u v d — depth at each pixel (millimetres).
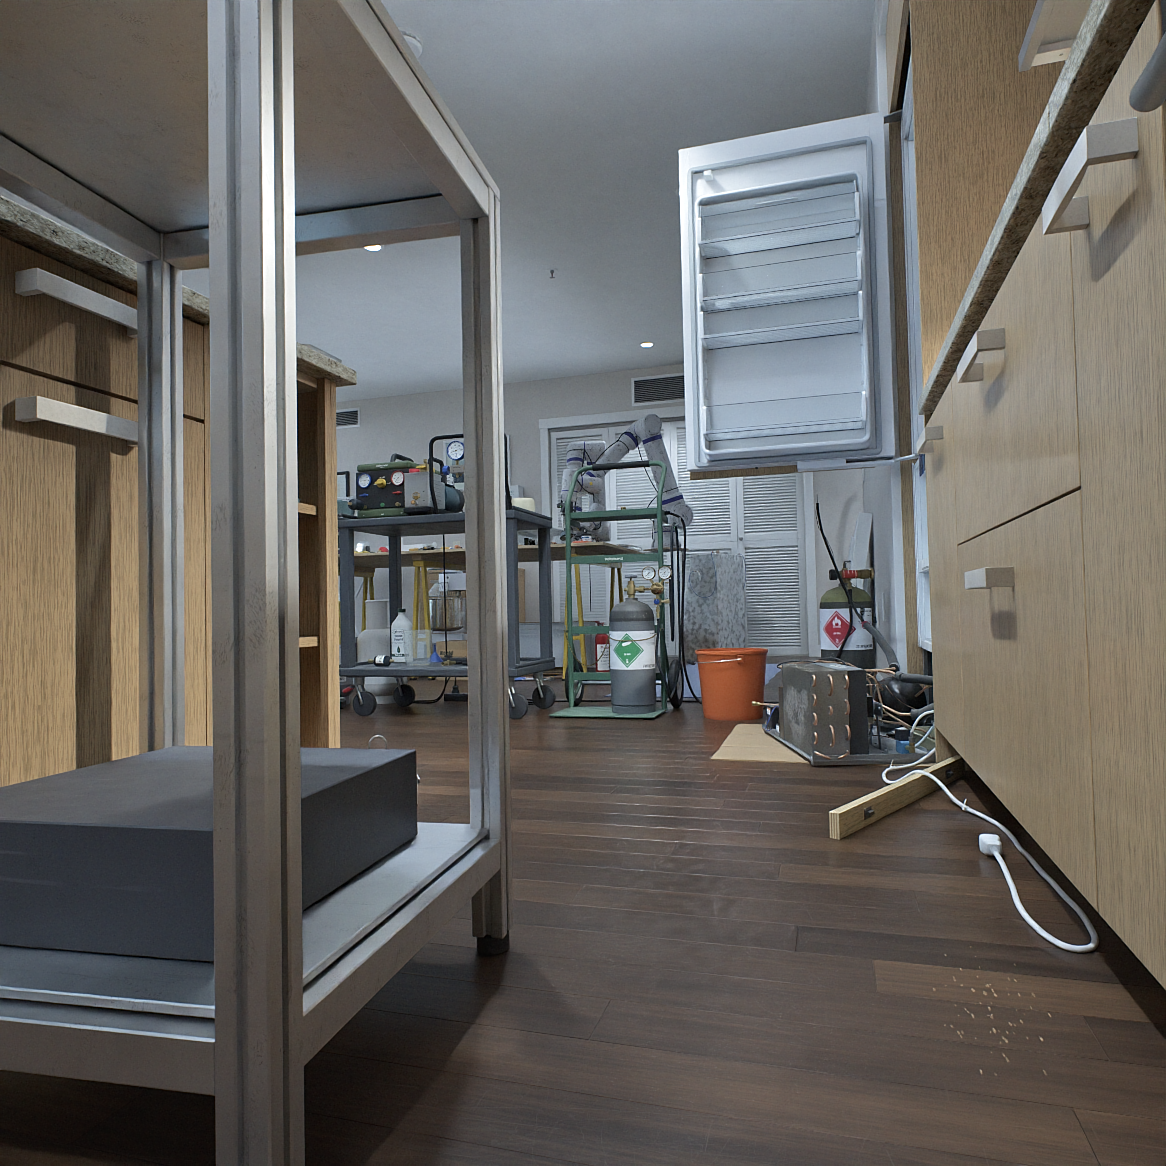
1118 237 672
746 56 3048
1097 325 730
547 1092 684
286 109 553
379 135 875
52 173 916
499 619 973
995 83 1973
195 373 1271
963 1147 604
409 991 873
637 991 861
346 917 691
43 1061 542
